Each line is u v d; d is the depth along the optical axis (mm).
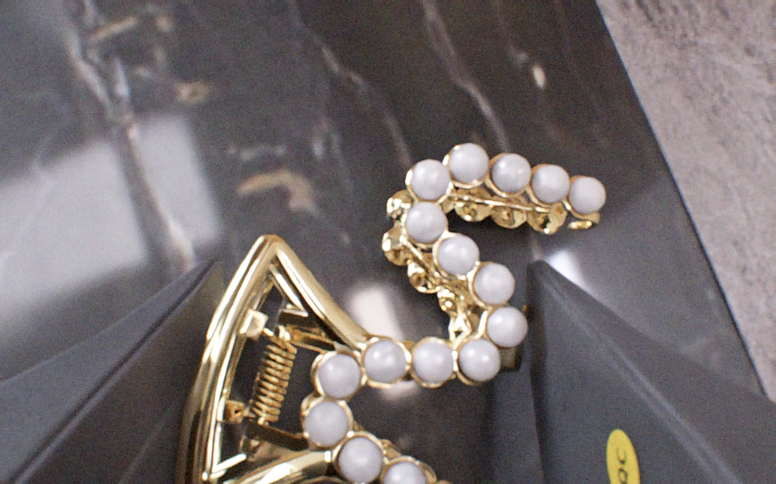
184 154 116
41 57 117
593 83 127
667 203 123
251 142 118
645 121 127
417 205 90
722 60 130
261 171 117
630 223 121
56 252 110
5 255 109
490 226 119
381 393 110
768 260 122
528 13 129
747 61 131
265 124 119
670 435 56
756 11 134
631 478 63
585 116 125
